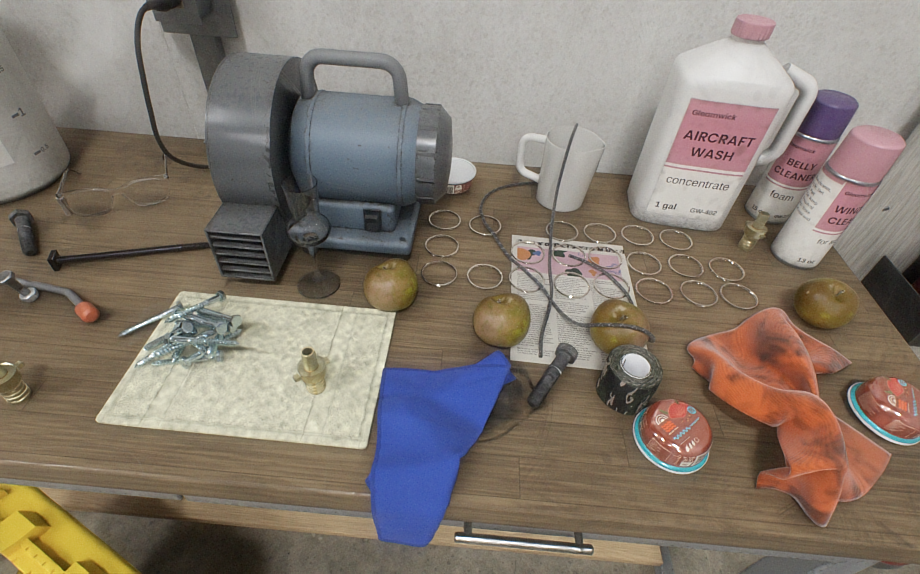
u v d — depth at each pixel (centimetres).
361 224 67.4
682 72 65.1
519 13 75.0
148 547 123.9
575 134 78.1
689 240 75.8
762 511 46.5
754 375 55.7
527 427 51.5
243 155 56.3
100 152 84.9
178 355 53.5
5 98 67.6
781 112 64.1
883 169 60.6
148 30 80.9
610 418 52.8
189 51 82.7
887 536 45.4
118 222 71.8
